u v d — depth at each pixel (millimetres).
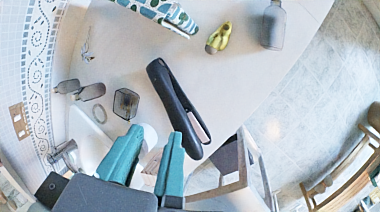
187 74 265
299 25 172
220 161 1036
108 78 322
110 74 316
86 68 335
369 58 515
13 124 202
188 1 213
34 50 201
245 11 195
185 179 760
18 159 260
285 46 196
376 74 513
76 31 291
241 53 224
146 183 263
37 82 266
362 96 666
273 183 1257
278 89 963
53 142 466
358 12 412
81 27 293
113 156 84
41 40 206
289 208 1323
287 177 1187
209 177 1447
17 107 206
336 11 536
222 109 270
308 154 1043
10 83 164
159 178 79
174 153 100
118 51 288
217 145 300
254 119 1101
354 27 500
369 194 791
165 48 258
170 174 82
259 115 1077
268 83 228
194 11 218
